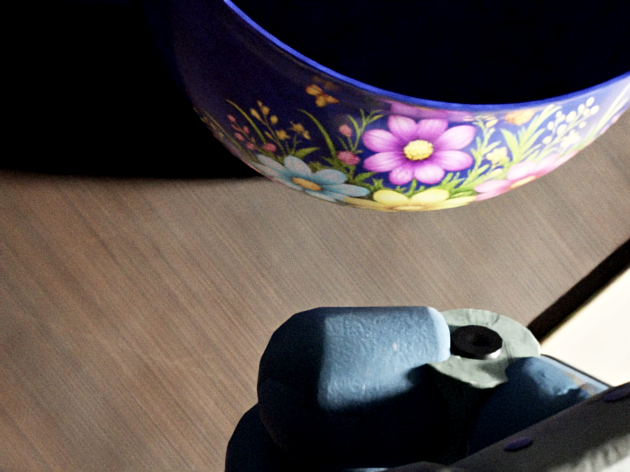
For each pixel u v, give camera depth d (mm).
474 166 237
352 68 319
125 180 317
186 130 319
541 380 133
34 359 313
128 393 313
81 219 316
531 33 315
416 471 98
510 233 321
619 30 285
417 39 320
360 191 250
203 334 315
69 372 313
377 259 319
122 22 320
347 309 140
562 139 237
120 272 315
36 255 315
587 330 315
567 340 314
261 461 145
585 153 323
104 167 317
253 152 253
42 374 312
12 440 311
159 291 315
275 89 228
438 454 138
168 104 319
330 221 319
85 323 314
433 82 319
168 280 316
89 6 320
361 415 135
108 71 319
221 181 318
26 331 313
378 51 319
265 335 316
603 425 101
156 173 318
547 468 97
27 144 317
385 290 318
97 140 318
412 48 320
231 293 316
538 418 131
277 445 140
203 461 313
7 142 317
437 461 139
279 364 137
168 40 242
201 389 314
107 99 319
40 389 312
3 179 316
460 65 320
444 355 136
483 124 224
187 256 316
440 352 136
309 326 137
